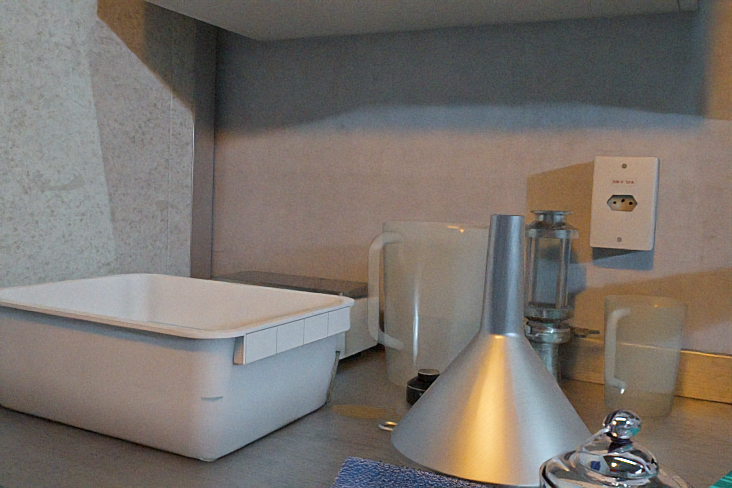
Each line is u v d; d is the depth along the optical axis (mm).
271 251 1177
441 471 593
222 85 1206
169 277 910
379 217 1083
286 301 828
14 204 872
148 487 559
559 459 461
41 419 705
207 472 593
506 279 642
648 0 831
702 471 641
